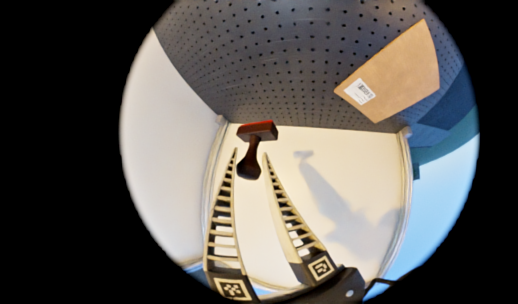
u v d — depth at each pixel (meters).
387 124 0.297
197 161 0.276
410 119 0.234
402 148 0.287
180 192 0.157
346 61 0.151
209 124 0.347
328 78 0.196
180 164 0.190
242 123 0.441
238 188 0.315
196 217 0.183
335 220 0.242
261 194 0.304
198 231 0.150
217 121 0.373
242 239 0.212
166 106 0.129
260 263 0.153
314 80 0.207
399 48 0.081
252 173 0.092
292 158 0.355
